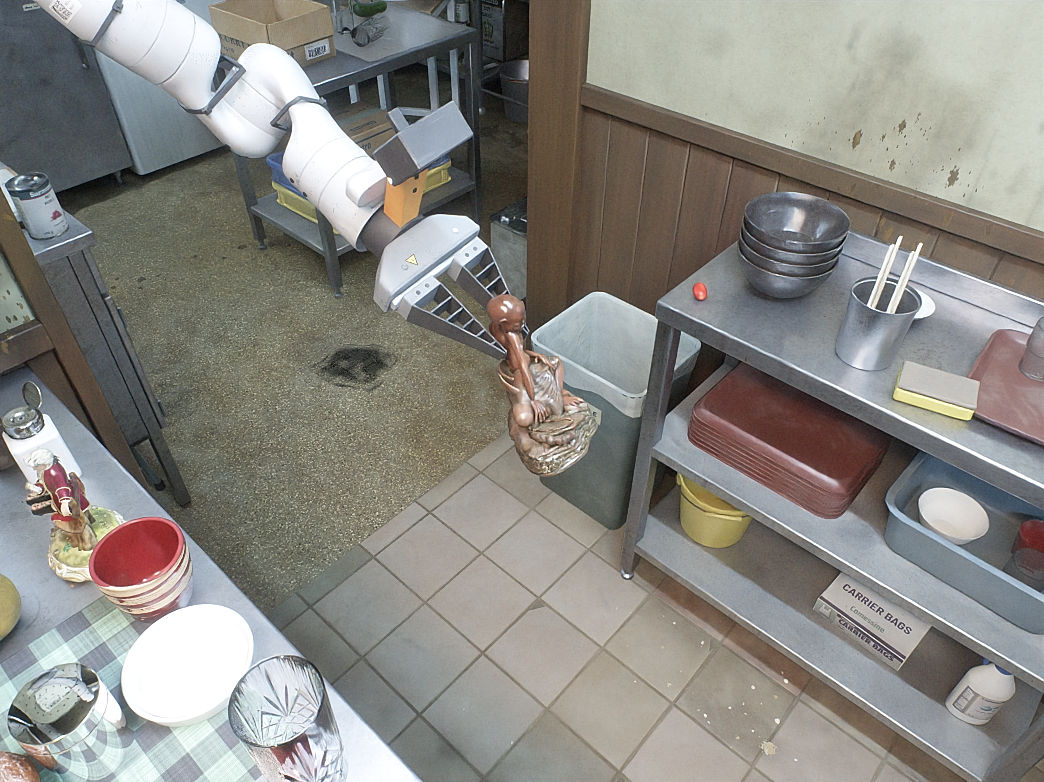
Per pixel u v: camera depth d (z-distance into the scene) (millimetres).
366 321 2746
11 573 830
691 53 1517
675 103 1598
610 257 1949
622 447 1820
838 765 1612
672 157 1669
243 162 2842
